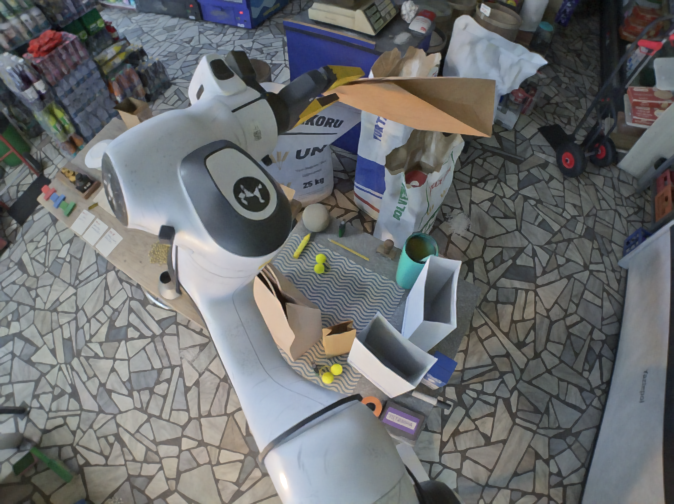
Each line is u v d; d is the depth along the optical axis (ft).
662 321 4.485
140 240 3.603
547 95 9.164
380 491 0.768
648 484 3.469
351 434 0.829
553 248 6.747
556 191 7.450
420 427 2.778
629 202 7.426
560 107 8.949
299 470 0.776
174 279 1.183
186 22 10.690
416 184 5.195
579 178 7.683
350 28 5.415
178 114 0.978
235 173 0.944
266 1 9.915
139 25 10.823
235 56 1.251
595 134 6.702
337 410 0.898
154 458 4.791
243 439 5.058
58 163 7.636
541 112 8.750
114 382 5.328
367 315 3.287
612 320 5.999
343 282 3.435
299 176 6.083
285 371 1.156
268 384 1.086
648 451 3.655
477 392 5.455
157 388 5.348
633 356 4.830
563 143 7.341
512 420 5.210
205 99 1.081
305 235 3.670
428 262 2.565
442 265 2.664
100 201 3.834
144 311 5.967
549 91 9.274
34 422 4.843
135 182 0.851
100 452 4.733
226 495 4.610
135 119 3.649
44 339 5.566
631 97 7.039
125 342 5.682
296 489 0.768
